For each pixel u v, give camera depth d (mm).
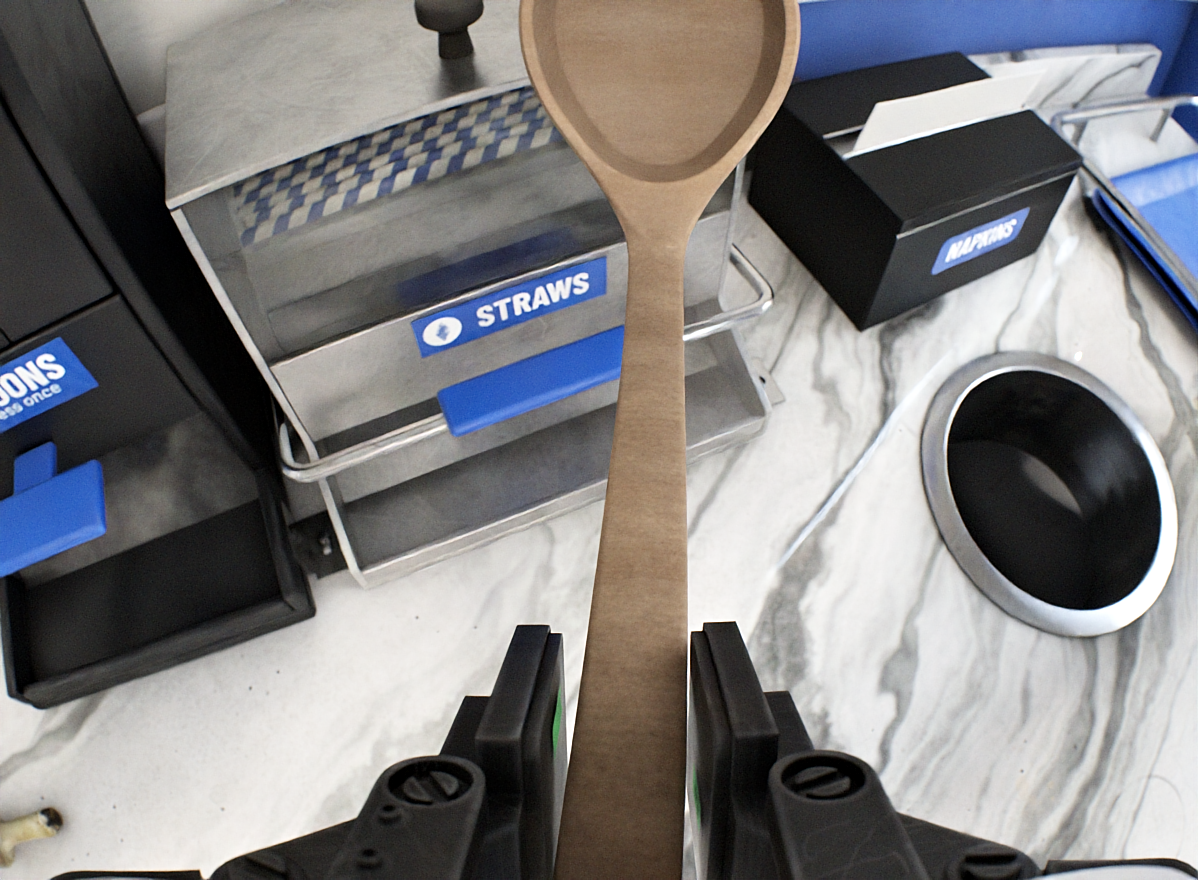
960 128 403
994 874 56
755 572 371
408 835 67
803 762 78
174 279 305
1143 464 390
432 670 353
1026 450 488
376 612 368
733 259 374
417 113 238
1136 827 279
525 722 88
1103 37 540
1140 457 392
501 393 326
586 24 195
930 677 336
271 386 317
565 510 387
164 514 377
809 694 338
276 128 238
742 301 457
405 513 389
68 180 206
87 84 234
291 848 71
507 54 251
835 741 325
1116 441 412
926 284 431
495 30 261
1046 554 617
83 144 219
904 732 324
